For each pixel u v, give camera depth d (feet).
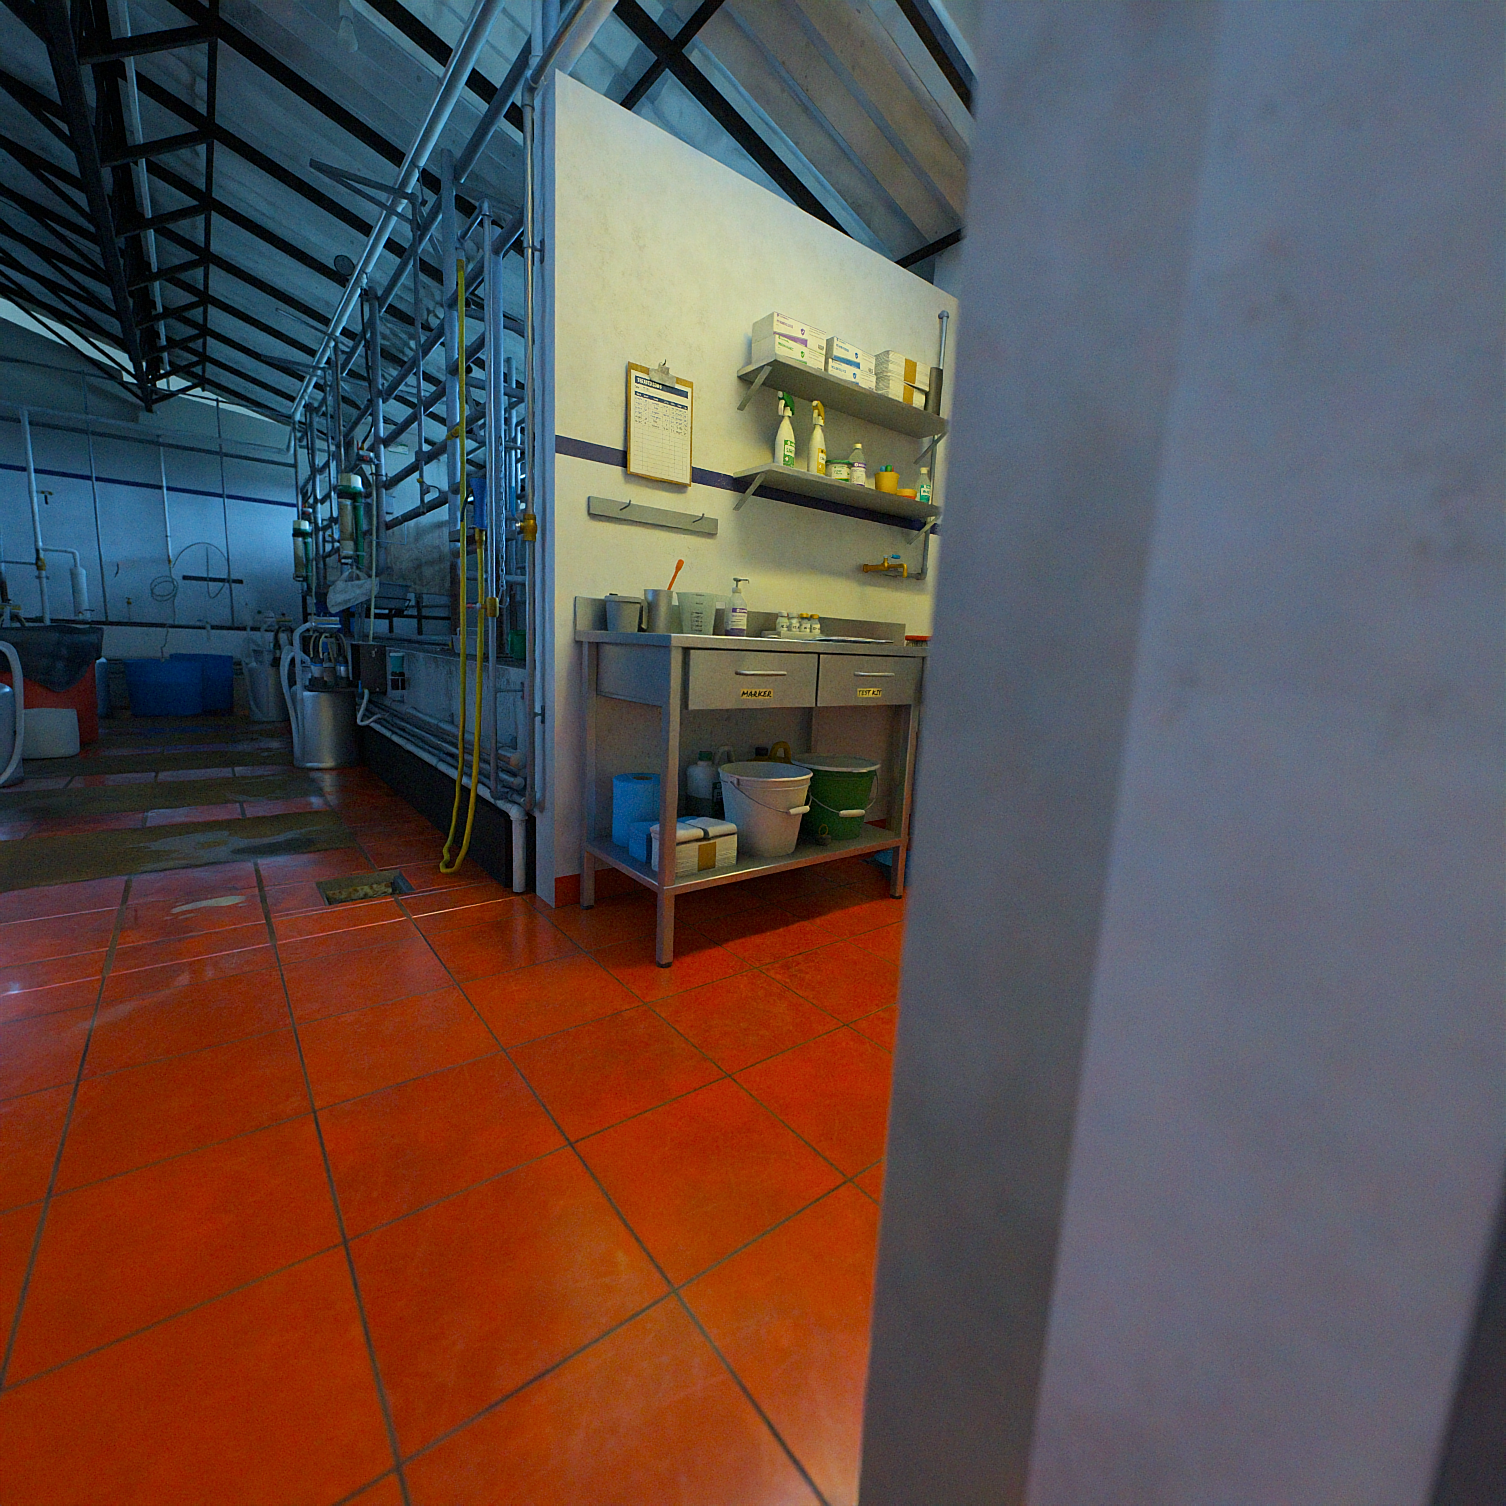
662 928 5.867
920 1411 1.880
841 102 8.048
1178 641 1.269
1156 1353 1.379
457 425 9.145
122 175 12.034
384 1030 4.817
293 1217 3.271
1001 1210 1.640
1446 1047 1.023
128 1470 2.275
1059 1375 1.548
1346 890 1.102
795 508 8.258
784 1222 3.374
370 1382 2.574
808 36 7.475
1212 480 1.212
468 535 8.451
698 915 7.092
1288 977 1.169
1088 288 1.356
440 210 9.856
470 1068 4.444
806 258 7.814
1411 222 0.998
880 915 7.322
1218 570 1.213
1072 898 1.457
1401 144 1.002
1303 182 1.090
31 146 13.289
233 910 6.682
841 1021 5.211
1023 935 1.551
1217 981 1.253
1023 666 1.511
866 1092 4.392
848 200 9.221
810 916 7.205
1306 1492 1.194
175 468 23.121
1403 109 0.998
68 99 8.809
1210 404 1.207
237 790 11.366
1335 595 1.090
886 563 8.661
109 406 21.940
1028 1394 1.613
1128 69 1.276
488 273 6.585
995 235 1.501
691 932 6.672
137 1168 3.516
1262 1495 1.247
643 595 7.186
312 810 10.362
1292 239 1.105
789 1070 4.581
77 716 14.434
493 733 7.272
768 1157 3.796
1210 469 1.213
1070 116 1.362
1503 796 0.962
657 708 7.494
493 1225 3.279
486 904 7.117
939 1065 1.758
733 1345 2.772
